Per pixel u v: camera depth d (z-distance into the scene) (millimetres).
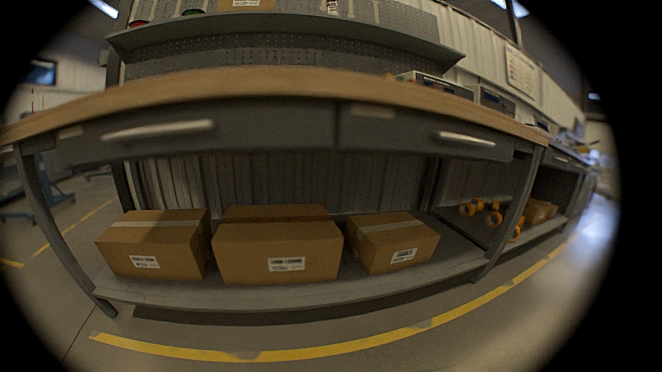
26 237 799
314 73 295
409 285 645
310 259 635
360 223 827
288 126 353
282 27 699
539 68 994
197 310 526
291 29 724
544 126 828
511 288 689
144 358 393
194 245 629
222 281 662
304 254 623
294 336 613
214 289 617
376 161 1185
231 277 633
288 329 646
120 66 683
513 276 773
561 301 459
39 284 486
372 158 1180
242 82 277
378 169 1216
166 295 548
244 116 333
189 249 587
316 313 731
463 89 693
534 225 998
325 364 487
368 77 308
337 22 632
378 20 760
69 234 1026
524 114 1216
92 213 1438
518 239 853
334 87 302
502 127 384
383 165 1210
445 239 941
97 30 2121
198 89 268
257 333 616
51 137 248
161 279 620
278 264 628
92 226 1212
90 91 3351
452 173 1329
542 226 967
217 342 548
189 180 1061
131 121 291
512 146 459
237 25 639
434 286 836
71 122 231
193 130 326
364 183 1241
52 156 2300
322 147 380
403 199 1336
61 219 1223
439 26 824
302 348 557
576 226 1178
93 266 787
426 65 913
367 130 377
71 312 443
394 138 392
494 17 1837
